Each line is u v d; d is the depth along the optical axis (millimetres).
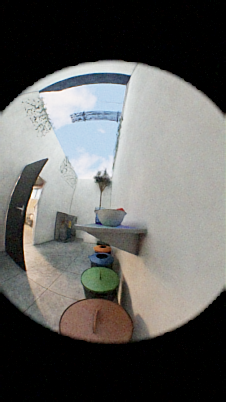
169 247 141
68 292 341
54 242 1814
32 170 757
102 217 371
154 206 253
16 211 522
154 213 249
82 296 345
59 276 558
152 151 251
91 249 2020
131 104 394
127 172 716
